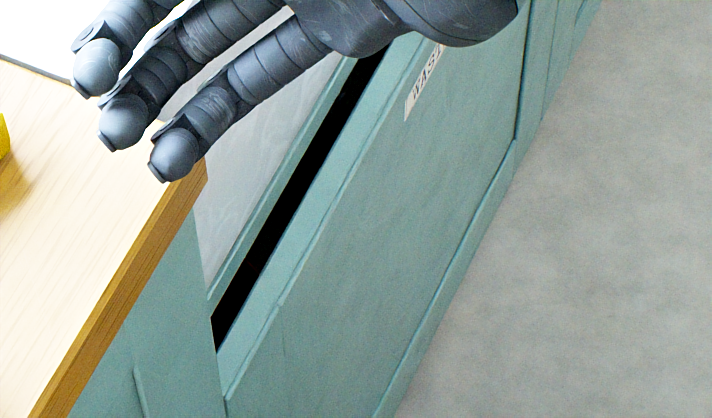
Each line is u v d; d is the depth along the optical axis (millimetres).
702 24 1860
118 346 811
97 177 774
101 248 754
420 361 1575
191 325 903
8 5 835
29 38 822
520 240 1749
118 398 852
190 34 691
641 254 1722
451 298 1602
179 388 925
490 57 1376
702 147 1779
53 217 766
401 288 1393
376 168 1147
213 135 688
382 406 1485
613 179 1772
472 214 1564
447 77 1260
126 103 670
